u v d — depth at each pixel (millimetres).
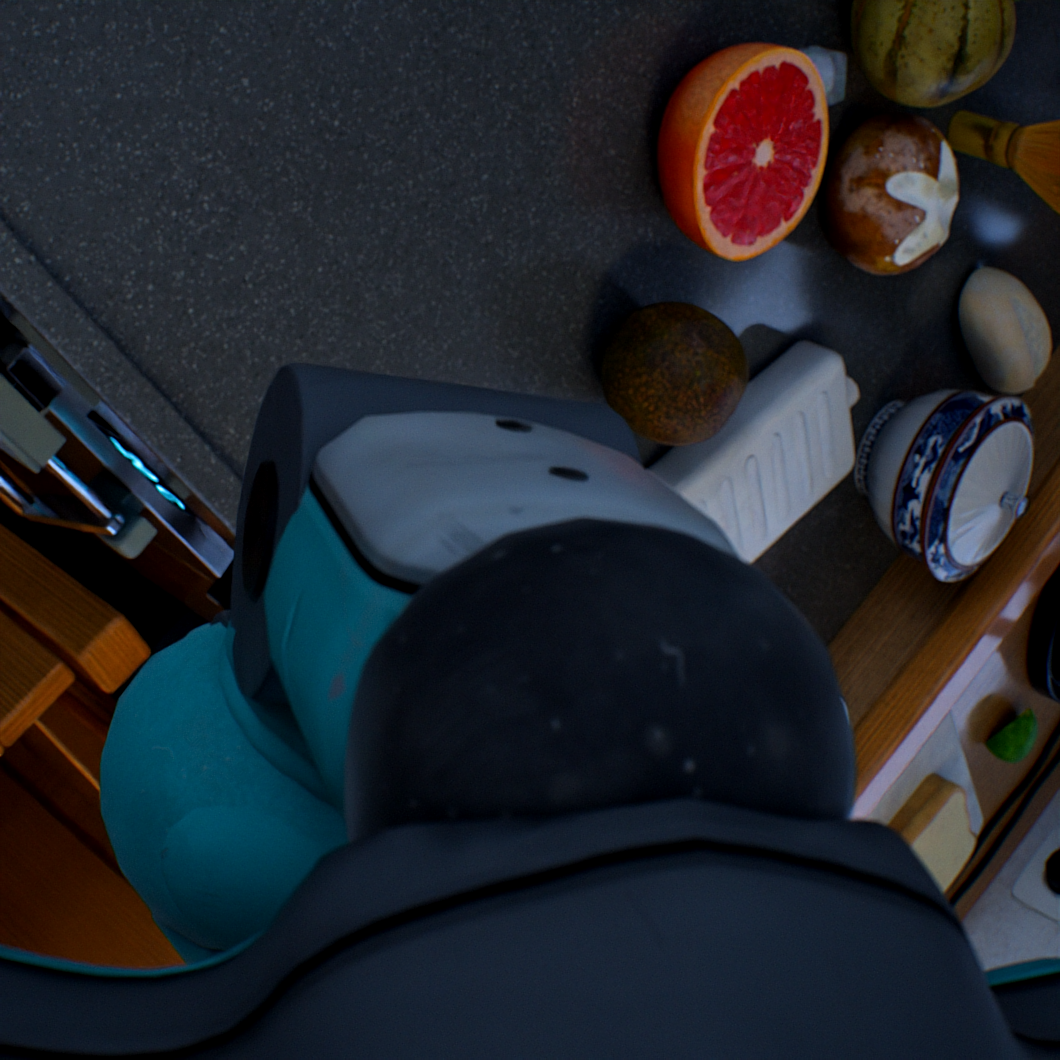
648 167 922
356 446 109
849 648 1194
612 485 100
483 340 885
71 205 709
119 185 721
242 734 130
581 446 111
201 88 730
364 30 774
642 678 79
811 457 1046
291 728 125
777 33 955
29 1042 79
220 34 727
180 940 139
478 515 94
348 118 785
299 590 105
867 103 1030
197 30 720
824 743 82
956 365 1194
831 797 82
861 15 954
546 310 907
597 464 106
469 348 881
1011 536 1190
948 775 1271
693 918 71
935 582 1201
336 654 95
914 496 1086
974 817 1334
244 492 132
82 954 2419
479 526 94
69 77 689
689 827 74
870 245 1004
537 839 75
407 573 93
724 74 876
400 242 829
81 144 703
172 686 134
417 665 84
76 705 1463
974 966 79
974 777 1327
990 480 1087
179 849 130
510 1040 69
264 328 794
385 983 73
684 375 885
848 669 1183
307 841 128
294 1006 75
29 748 2737
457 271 858
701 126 871
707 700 79
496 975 71
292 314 802
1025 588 1172
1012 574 1169
